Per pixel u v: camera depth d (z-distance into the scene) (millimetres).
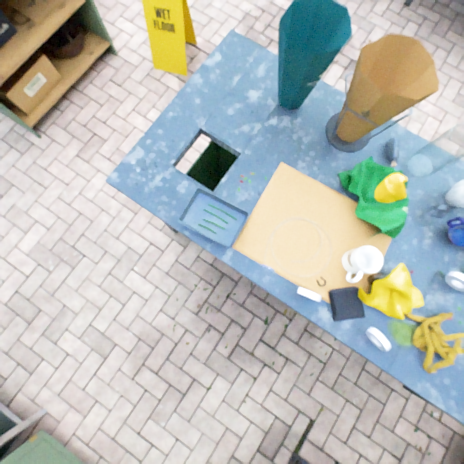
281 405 1603
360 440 1572
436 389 812
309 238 902
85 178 1880
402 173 902
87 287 1725
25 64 1905
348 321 848
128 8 2196
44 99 1868
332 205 928
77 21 1883
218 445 1553
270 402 1605
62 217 1817
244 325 1695
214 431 1567
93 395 1594
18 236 1784
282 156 963
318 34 835
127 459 1528
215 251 886
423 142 987
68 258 1760
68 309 1694
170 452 1541
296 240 899
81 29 1892
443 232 916
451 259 897
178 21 1734
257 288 1745
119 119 1982
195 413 1584
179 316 1697
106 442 1544
